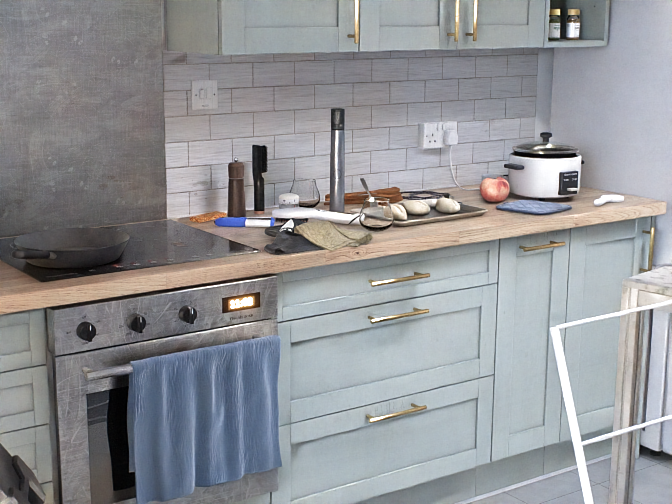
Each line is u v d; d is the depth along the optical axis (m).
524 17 3.627
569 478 3.795
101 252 2.731
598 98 3.956
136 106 3.256
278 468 3.064
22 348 2.590
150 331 2.715
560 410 3.681
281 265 2.900
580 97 4.023
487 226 3.300
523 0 3.611
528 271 3.489
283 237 3.003
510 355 3.500
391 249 3.099
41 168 3.128
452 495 3.559
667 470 3.865
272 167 3.558
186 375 2.718
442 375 3.351
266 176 3.552
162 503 2.823
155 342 2.729
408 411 3.240
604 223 3.638
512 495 3.661
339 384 3.143
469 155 4.022
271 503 3.075
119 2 3.170
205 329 2.841
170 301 2.732
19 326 2.576
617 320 3.774
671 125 3.717
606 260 3.688
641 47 3.778
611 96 3.908
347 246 3.018
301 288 3.009
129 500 2.767
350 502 3.235
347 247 3.011
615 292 3.742
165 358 2.683
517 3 3.599
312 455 3.134
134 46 3.219
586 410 3.768
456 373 3.382
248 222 3.249
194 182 3.410
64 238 2.939
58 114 3.128
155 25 3.244
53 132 3.129
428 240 3.170
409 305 3.227
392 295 3.184
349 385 3.164
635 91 3.821
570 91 4.059
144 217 3.335
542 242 3.490
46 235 2.918
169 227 3.227
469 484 3.594
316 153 3.644
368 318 3.144
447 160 3.967
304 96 3.578
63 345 2.593
